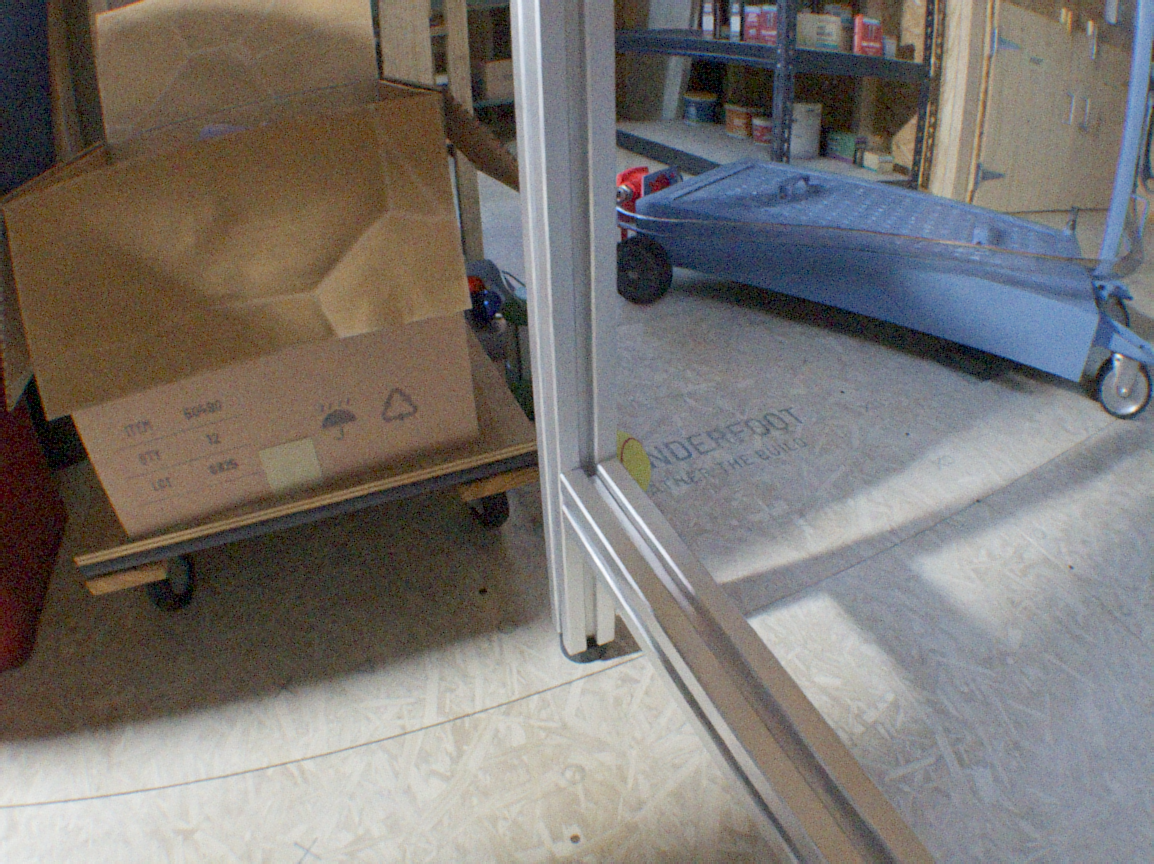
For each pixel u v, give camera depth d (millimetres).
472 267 1296
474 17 2843
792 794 248
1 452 553
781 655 567
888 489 755
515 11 312
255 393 480
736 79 2650
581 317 401
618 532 393
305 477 534
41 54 683
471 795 462
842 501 741
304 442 518
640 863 412
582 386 428
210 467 490
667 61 2816
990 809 406
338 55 642
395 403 539
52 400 359
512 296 799
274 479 521
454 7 1043
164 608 580
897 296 951
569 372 406
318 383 500
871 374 987
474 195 1253
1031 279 877
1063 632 543
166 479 476
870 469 789
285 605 625
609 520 403
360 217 424
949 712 493
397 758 487
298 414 505
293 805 442
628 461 685
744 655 314
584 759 490
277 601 629
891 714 501
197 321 393
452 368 545
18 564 551
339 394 513
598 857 417
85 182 341
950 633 566
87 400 370
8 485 560
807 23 1729
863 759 468
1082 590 585
